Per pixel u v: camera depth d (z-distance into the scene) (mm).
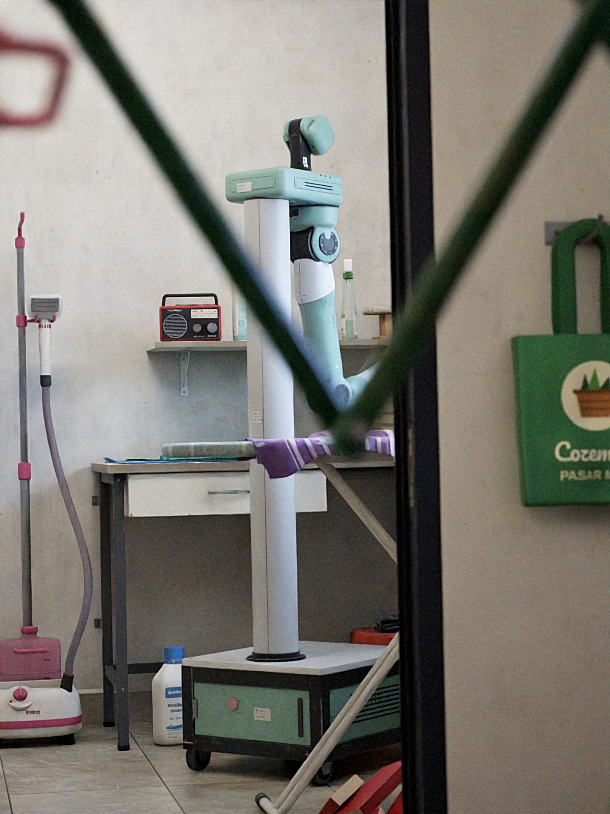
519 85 2976
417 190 2946
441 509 2940
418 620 2935
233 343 5705
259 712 4840
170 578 5916
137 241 5916
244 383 5974
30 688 5489
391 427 6059
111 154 5905
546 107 973
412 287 2942
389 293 6071
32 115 874
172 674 5418
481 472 2953
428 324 961
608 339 2940
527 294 2972
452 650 2938
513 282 2968
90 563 5509
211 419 5951
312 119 5091
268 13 6011
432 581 2939
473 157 2959
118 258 5903
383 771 3940
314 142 5079
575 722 2975
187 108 5955
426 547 2938
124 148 5914
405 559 2982
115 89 962
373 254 6063
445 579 2938
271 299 973
